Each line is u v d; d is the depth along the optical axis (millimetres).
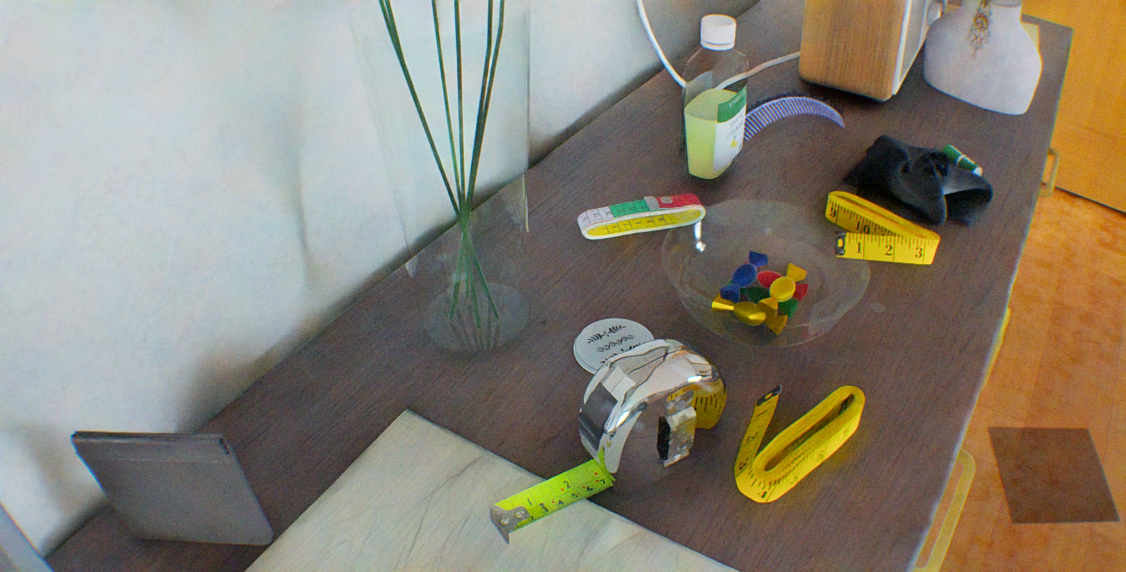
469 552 455
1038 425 1558
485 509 479
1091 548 1311
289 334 619
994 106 861
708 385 463
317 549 455
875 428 517
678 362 455
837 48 848
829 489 481
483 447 519
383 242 679
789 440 488
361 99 601
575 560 449
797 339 586
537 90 792
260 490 493
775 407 536
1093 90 2034
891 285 629
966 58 857
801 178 755
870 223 666
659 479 495
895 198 716
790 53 984
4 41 355
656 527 468
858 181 735
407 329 609
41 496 457
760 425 508
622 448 450
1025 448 1514
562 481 484
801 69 888
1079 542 1325
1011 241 671
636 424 445
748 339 588
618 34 884
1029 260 1993
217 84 487
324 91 567
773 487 462
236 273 554
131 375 499
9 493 435
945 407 527
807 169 767
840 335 587
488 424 534
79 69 400
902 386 544
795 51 989
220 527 446
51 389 447
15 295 408
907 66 875
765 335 591
